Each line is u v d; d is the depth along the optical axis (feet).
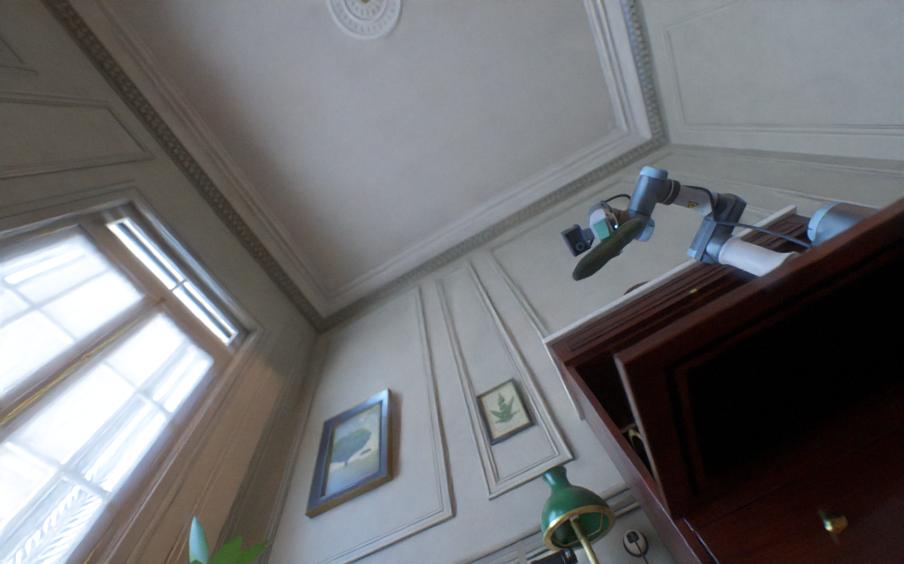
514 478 4.481
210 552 5.070
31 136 5.560
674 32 8.564
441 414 6.099
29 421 3.978
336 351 10.120
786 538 1.826
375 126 10.421
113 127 7.418
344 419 7.085
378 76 9.863
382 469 5.558
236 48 9.005
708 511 2.099
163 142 8.771
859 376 1.814
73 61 7.179
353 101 10.035
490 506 4.349
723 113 8.476
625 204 9.017
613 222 2.450
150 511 4.572
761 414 1.797
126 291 6.183
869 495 1.794
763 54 6.847
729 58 7.576
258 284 9.877
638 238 2.858
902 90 5.152
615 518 3.251
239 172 10.262
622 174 10.632
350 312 11.754
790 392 1.759
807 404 1.837
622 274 6.813
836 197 5.660
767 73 6.970
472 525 4.254
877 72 5.326
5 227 4.564
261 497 6.422
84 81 7.221
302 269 11.716
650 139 11.180
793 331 1.555
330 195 11.061
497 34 9.872
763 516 1.947
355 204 11.311
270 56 9.216
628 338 3.536
